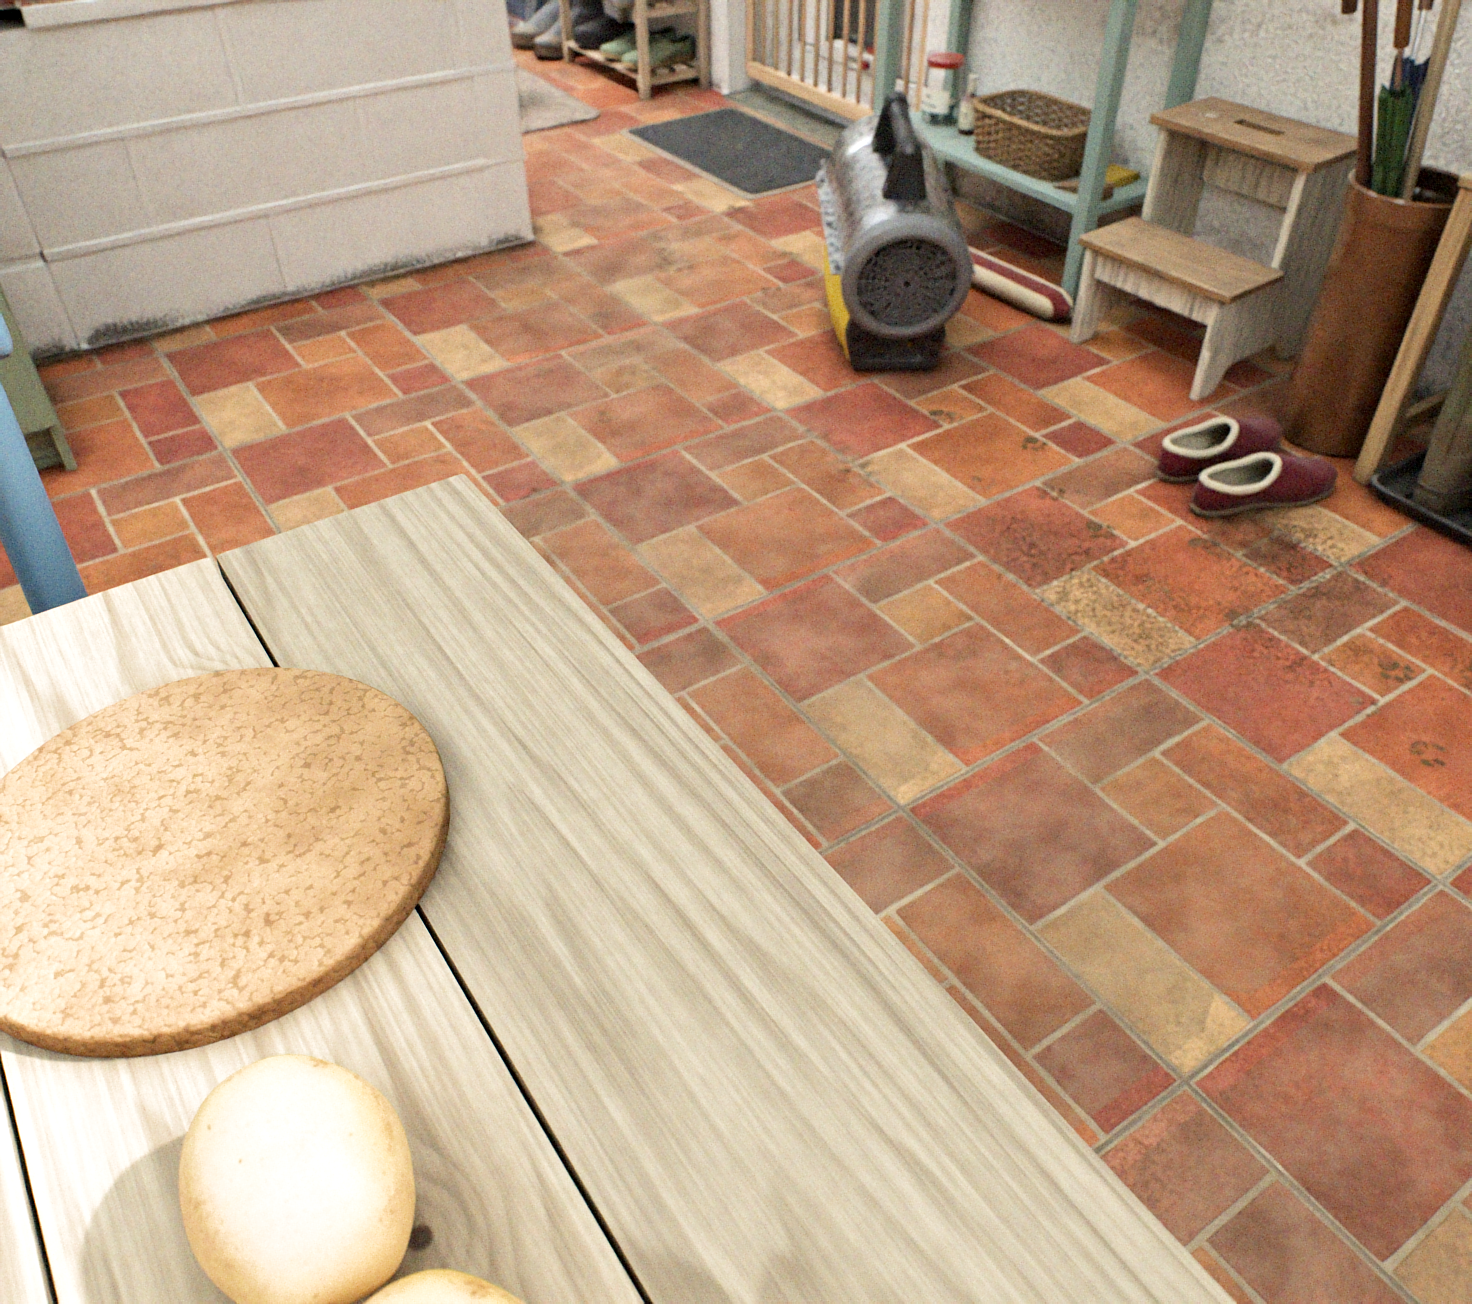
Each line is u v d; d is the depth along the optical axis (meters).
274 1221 0.322
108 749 0.508
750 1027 0.421
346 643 0.579
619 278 2.729
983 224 2.975
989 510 2.018
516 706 0.546
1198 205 2.495
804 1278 0.357
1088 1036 1.268
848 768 1.564
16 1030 0.412
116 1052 0.410
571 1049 0.415
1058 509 2.020
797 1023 0.422
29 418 2.006
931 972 1.328
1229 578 1.875
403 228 2.711
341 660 0.570
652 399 2.305
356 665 0.567
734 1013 0.425
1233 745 1.596
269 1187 0.326
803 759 1.576
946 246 2.152
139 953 0.430
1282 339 2.384
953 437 2.198
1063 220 2.853
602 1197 0.376
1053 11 2.658
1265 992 1.308
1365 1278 1.083
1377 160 1.850
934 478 2.093
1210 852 1.457
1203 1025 1.278
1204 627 1.783
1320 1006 1.295
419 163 2.654
